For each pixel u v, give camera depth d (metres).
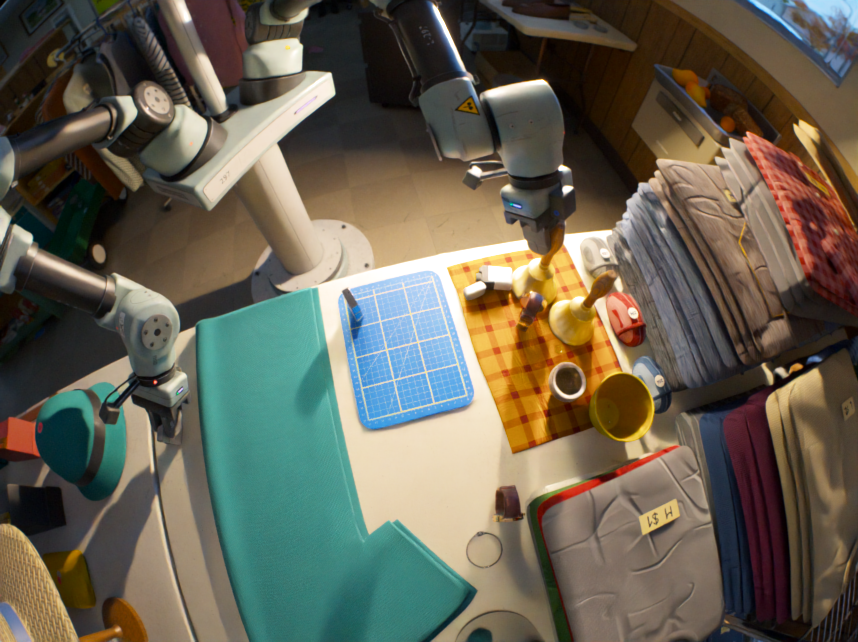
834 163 0.204
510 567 0.483
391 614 0.455
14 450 0.383
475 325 0.567
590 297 0.476
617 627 0.343
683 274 0.425
